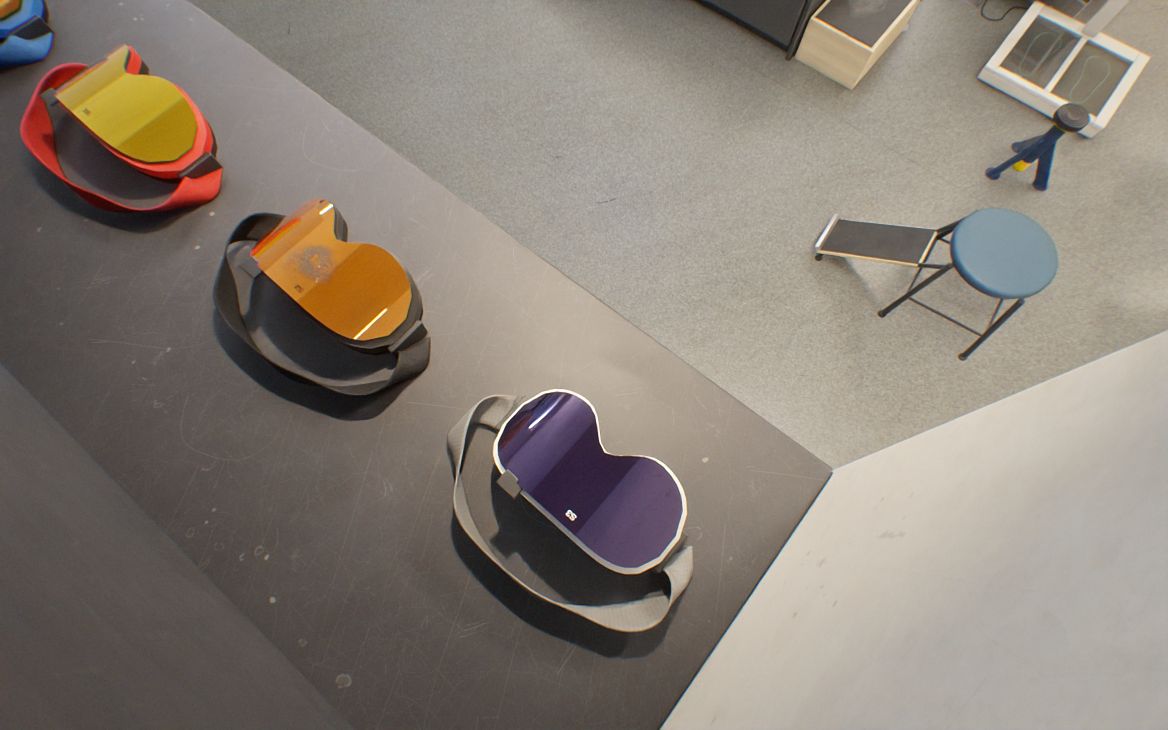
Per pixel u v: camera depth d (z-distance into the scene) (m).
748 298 2.271
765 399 2.139
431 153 2.495
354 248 0.538
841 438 2.092
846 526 0.414
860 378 2.164
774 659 0.364
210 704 0.370
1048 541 0.212
